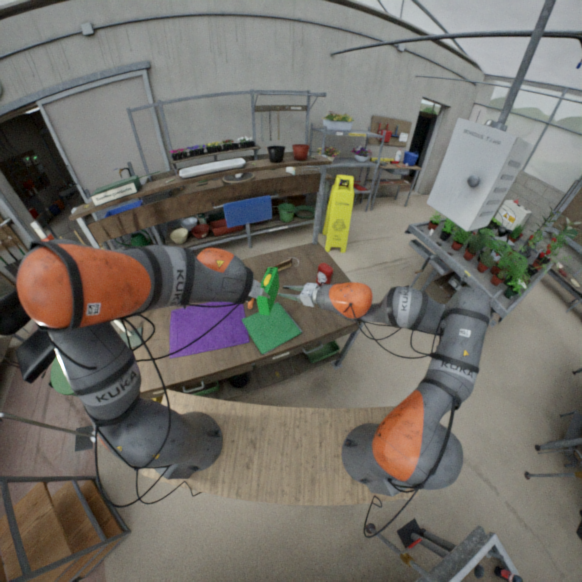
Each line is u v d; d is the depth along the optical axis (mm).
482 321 413
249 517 941
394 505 945
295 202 2926
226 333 998
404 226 3231
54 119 1286
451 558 431
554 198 2131
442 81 2372
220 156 2469
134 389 328
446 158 462
